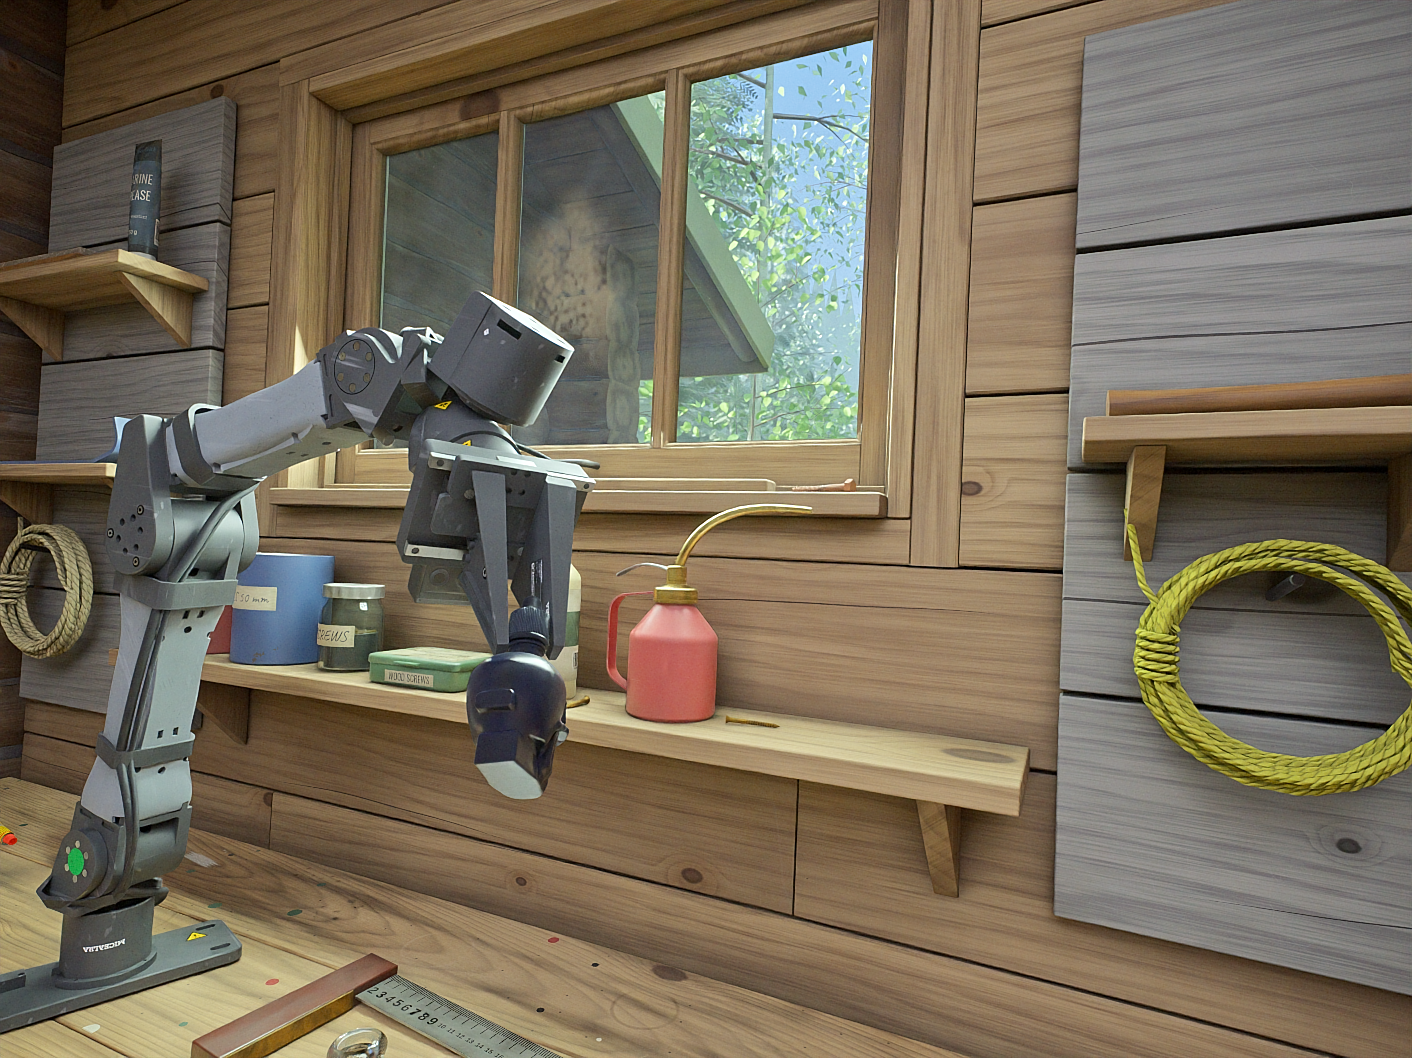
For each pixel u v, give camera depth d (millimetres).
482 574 446
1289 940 542
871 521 695
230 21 1105
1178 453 542
